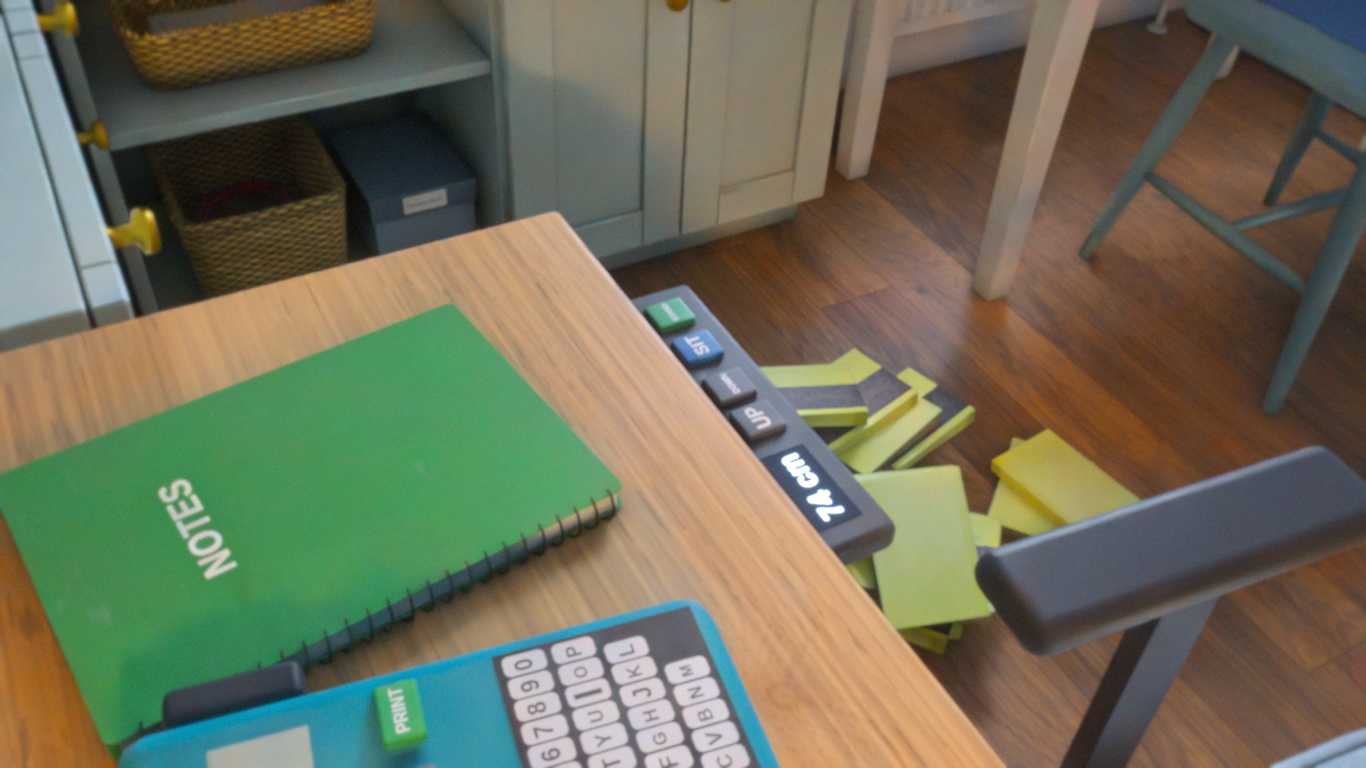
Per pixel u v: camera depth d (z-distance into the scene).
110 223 1.780
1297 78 1.516
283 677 0.398
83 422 0.527
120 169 1.727
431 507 0.483
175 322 0.580
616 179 1.680
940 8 2.197
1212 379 1.733
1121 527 0.603
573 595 0.469
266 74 1.438
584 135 1.607
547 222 0.657
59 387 0.542
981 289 1.848
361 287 0.607
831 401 1.437
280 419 0.517
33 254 0.647
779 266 1.889
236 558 0.460
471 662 0.398
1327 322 1.847
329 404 0.525
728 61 1.641
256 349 0.568
